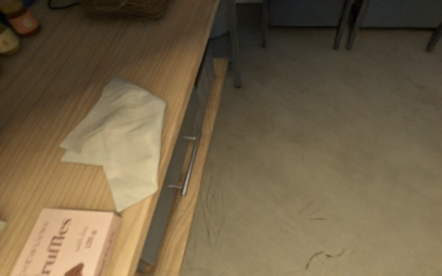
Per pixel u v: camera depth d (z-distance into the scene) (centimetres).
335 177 142.7
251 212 136.2
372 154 148.2
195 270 123.5
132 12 79.3
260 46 208.8
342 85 178.5
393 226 126.4
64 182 52.4
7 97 67.9
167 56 71.3
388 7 171.0
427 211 128.8
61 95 66.5
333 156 149.7
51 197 50.8
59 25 84.9
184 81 65.3
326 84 180.3
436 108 161.5
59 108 64.0
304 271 119.2
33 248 42.2
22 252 42.0
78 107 63.6
